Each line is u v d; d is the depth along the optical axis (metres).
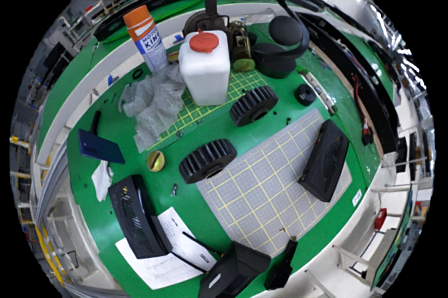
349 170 0.324
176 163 0.329
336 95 0.377
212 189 0.315
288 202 0.308
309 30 0.468
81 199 0.300
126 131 0.345
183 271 0.273
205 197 0.312
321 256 0.936
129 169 0.325
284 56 0.270
